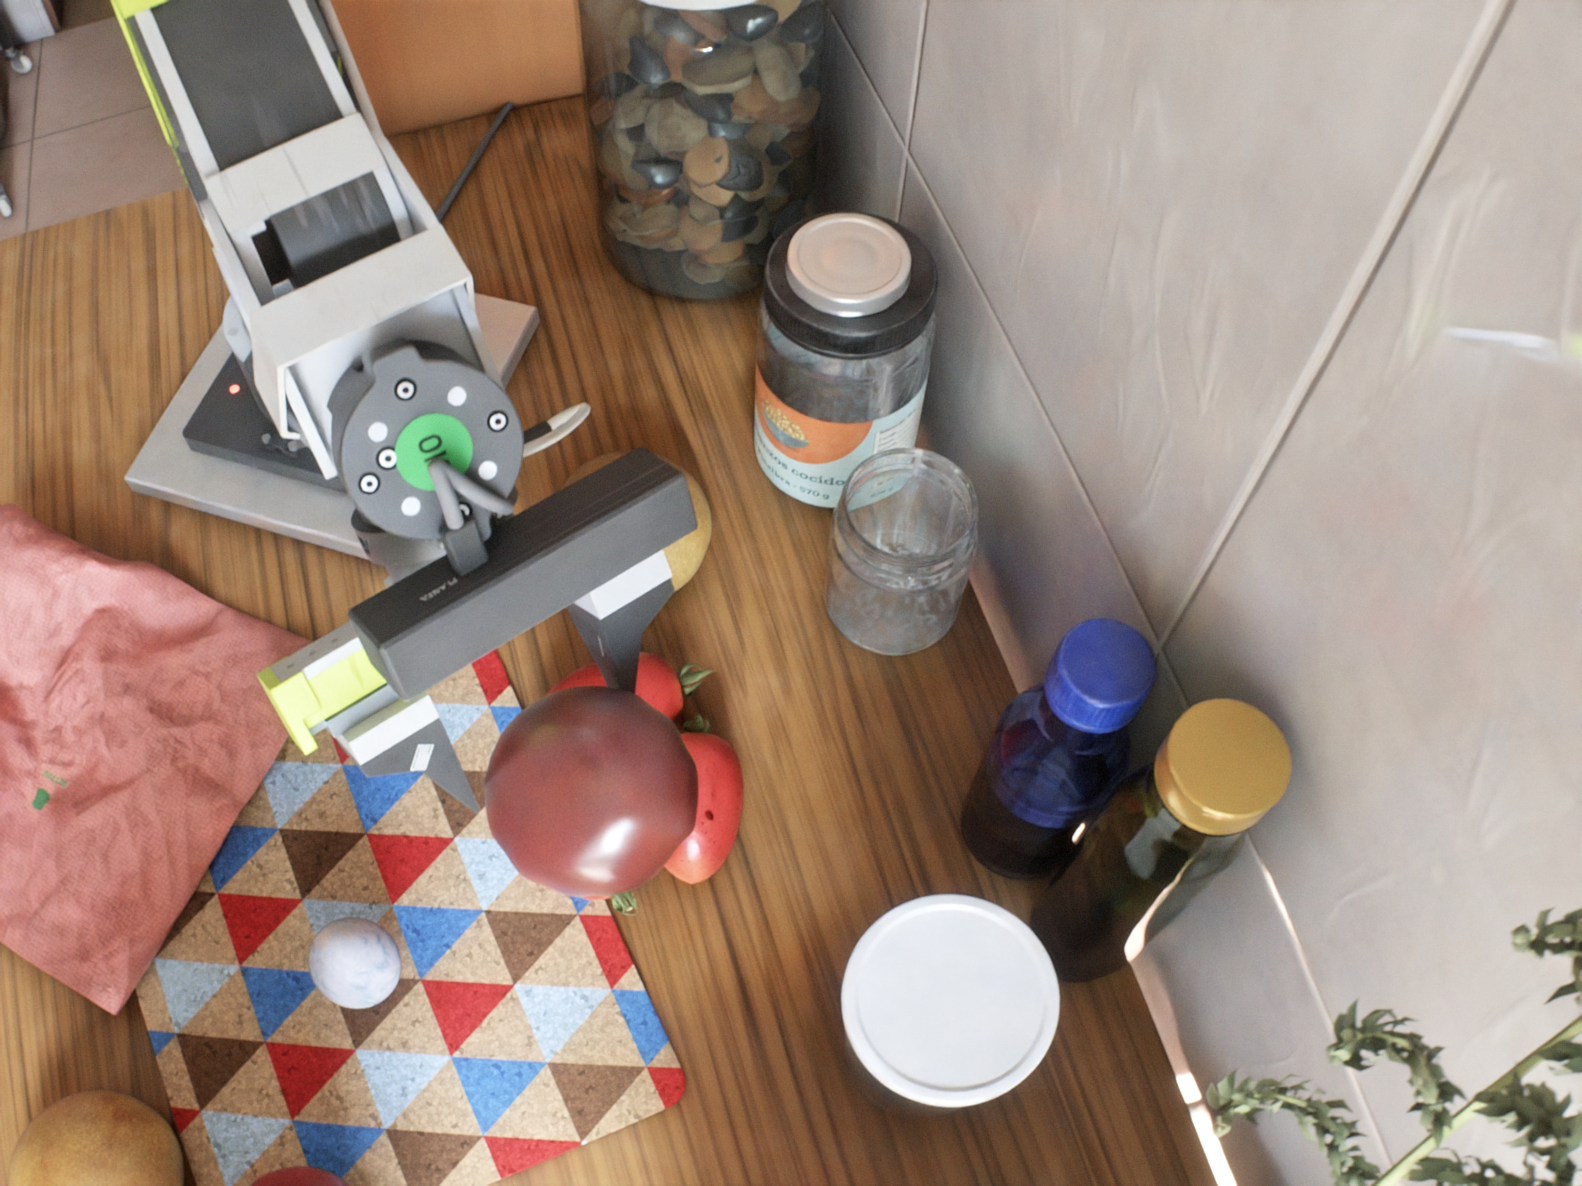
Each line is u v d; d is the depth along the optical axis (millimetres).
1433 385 373
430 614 446
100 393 876
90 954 667
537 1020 683
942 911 602
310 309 436
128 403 872
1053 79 556
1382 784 451
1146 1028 690
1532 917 380
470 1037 677
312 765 747
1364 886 477
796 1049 683
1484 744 388
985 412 750
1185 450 536
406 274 444
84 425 863
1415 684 418
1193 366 511
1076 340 609
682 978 699
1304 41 383
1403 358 383
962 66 646
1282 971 557
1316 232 408
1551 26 285
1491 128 318
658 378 889
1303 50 385
